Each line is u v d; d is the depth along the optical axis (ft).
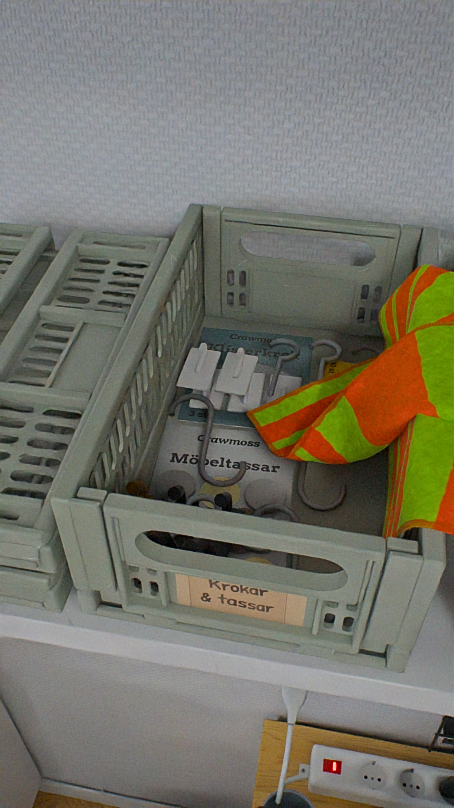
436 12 1.357
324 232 1.573
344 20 1.396
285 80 1.495
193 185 1.702
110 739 4.439
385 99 1.485
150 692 3.824
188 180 1.695
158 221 1.789
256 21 1.426
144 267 1.728
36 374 1.482
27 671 3.934
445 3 1.344
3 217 1.867
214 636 1.200
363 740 3.580
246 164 1.641
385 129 1.527
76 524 1.045
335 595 1.043
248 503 1.363
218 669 1.251
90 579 1.150
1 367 1.361
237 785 4.595
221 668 1.246
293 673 1.209
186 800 5.008
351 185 1.629
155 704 3.925
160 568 1.089
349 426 1.362
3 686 4.154
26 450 1.242
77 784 5.221
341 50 1.435
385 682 1.173
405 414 1.155
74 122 1.647
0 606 1.272
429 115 1.491
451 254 1.703
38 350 1.537
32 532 1.088
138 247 1.695
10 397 1.332
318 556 0.983
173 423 1.552
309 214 1.699
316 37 1.426
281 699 3.585
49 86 1.598
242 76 1.506
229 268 1.689
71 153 1.703
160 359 1.424
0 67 1.589
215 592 1.139
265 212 1.589
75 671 3.814
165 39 1.482
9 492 1.259
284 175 1.642
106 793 5.160
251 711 3.753
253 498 1.371
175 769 4.602
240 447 1.480
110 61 1.535
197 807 5.073
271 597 1.115
